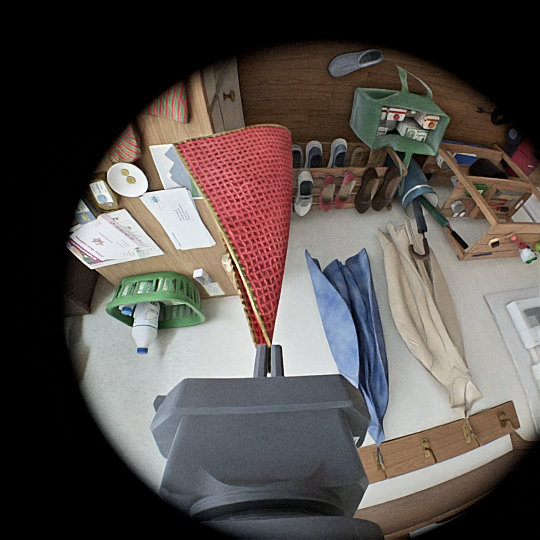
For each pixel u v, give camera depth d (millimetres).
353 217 1322
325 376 135
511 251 1213
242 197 236
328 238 1232
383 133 1095
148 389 811
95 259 626
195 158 230
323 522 54
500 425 834
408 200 1227
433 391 905
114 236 572
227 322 968
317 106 1085
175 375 848
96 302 946
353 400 121
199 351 901
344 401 118
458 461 783
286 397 116
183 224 600
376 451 772
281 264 238
